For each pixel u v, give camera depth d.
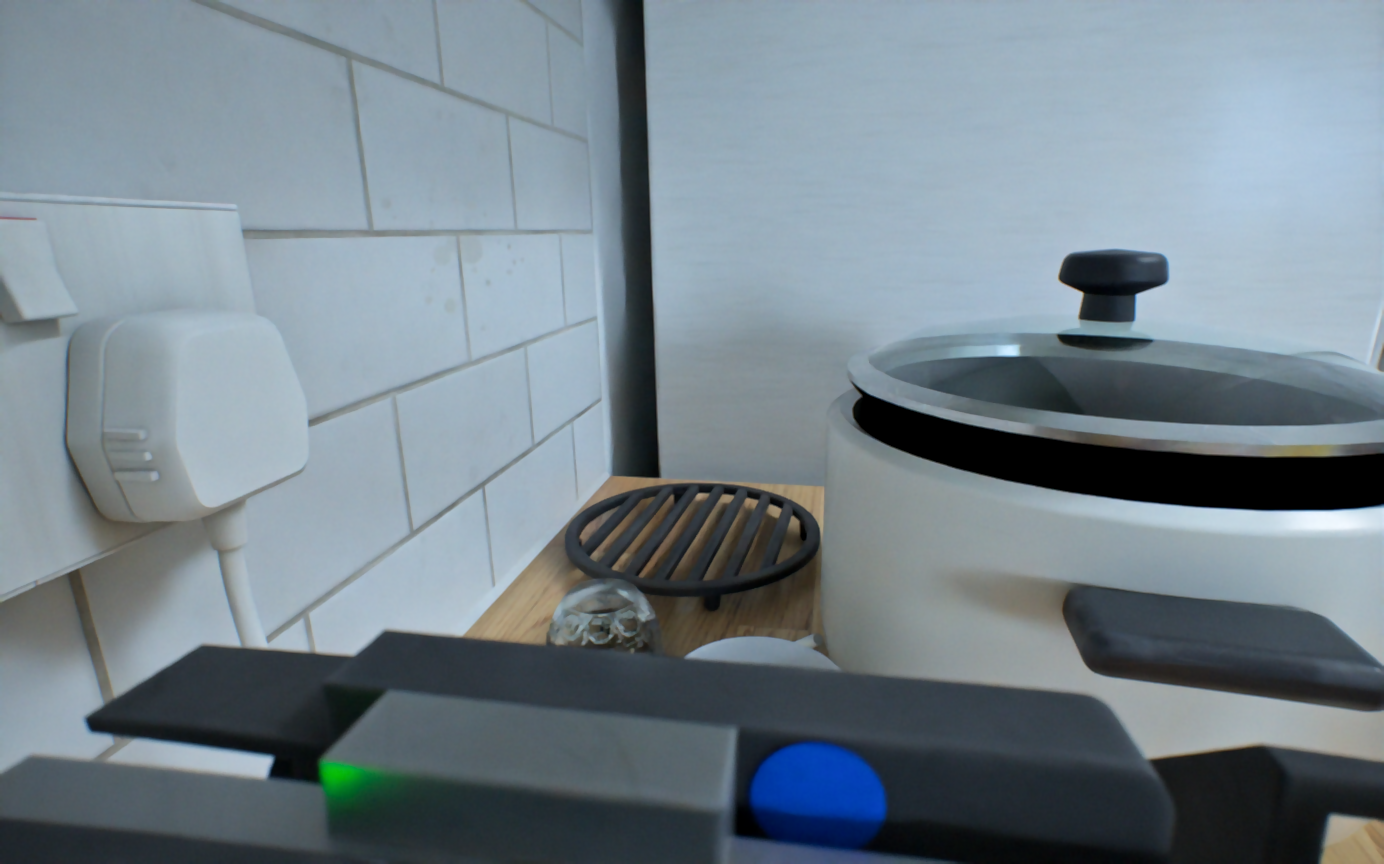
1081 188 0.549
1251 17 0.501
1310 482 0.210
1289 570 0.197
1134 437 0.205
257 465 0.180
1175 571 0.203
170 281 0.182
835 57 0.555
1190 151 0.529
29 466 0.152
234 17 0.237
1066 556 0.214
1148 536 0.203
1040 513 0.215
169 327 0.159
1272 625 0.188
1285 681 0.174
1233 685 0.178
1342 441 0.198
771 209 0.595
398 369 0.335
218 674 0.054
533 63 0.468
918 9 0.536
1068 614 0.205
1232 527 0.197
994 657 0.235
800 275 0.605
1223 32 0.506
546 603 0.429
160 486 0.160
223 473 0.170
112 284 0.167
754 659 0.353
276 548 0.264
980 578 0.232
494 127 0.419
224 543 0.184
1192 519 0.200
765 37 0.560
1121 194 0.545
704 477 0.671
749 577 0.421
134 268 0.172
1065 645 0.221
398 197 0.330
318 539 0.285
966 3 0.529
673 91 0.583
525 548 0.485
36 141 0.181
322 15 0.277
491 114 0.415
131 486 0.160
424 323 0.355
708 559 0.446
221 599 0.240
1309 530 0.195
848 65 0.555
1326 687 0.172
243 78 0.241
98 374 0.156
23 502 0.151
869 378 0.287
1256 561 0.197
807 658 0.370
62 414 0.158
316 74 0.275
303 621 0.279
